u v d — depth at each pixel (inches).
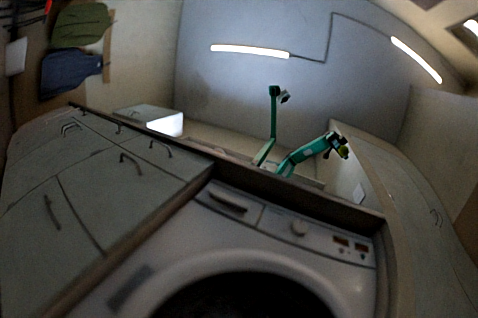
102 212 11.37
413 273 5.60
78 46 39.58
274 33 67.17
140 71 78.59
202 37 84.11
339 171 38.96
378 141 54.60
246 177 20.52
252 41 73.93
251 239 14.21
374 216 14.14
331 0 44.04
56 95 40.46
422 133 33.83
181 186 16.31
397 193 19.01
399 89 46.52
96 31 40.34
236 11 68.80
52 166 14.24
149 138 25.04
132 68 73.00
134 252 11.05
